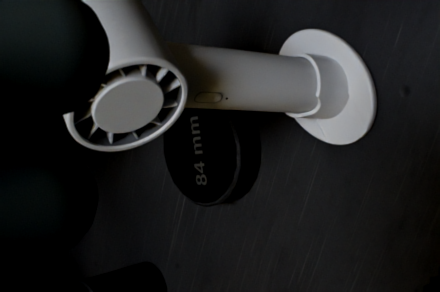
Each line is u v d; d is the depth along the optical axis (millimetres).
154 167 523
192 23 465
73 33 98
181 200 502
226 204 464
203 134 438
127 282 512
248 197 446
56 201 115
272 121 420
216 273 483
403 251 358
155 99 284
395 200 357
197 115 440
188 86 304
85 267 634
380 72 354
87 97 105
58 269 672
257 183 437
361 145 370
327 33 371
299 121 395
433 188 339
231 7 434
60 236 117
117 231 579
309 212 406
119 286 506
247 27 425
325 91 354
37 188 113
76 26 98
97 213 601
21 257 115
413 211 350
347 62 363
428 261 346
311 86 351
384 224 365
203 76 307
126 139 302
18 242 112
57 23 96
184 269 512
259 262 446
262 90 331
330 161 388
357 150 373
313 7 382
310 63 357
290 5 395
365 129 361
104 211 591
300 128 403
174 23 481
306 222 409
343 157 381
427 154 339
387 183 360
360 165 372
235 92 322
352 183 378
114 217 580
